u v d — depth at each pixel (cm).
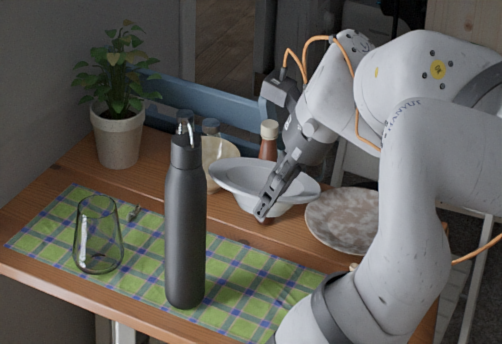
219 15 468.5
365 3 346.5
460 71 104.3
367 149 132.7
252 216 187.4
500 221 284.5
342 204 190.5
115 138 194.6
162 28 236.2
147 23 228.7
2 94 182.0
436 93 104.2
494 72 104.7
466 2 265.9
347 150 234.6
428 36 105.1
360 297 103.9
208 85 408.0
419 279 97.3
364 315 102.2
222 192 193.8
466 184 95.9
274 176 143.6
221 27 457.1
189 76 252.6
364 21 346.0
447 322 216.4
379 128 118.4
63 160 200.6
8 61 181.7
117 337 165.2
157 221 184.4
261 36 343.9
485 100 105.2
